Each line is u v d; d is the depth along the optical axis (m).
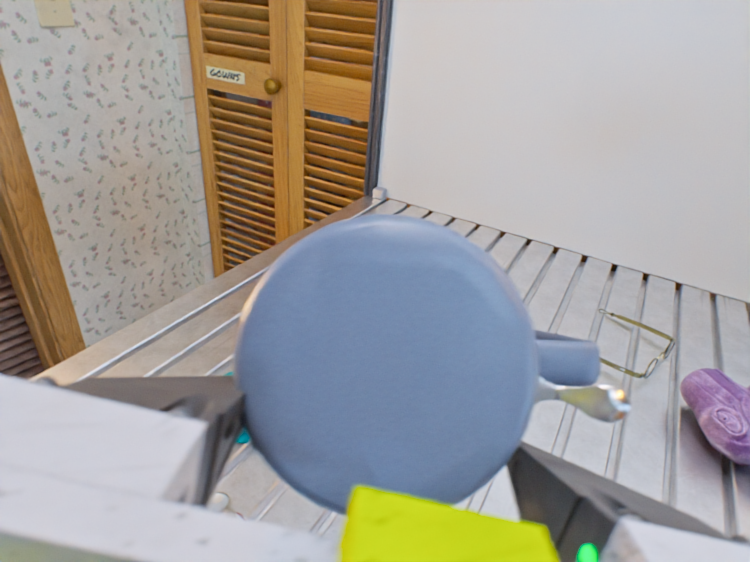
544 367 0.153
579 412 0.467
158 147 1.243
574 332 0.581
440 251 0.130
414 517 0.065
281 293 0.130
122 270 1.263
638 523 0.094
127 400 0.096
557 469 0.129
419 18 0.740
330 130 1.094
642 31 0.608
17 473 0.068
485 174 0.792
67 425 0.080
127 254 1.261
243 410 0.130
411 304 0.129
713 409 0.430
